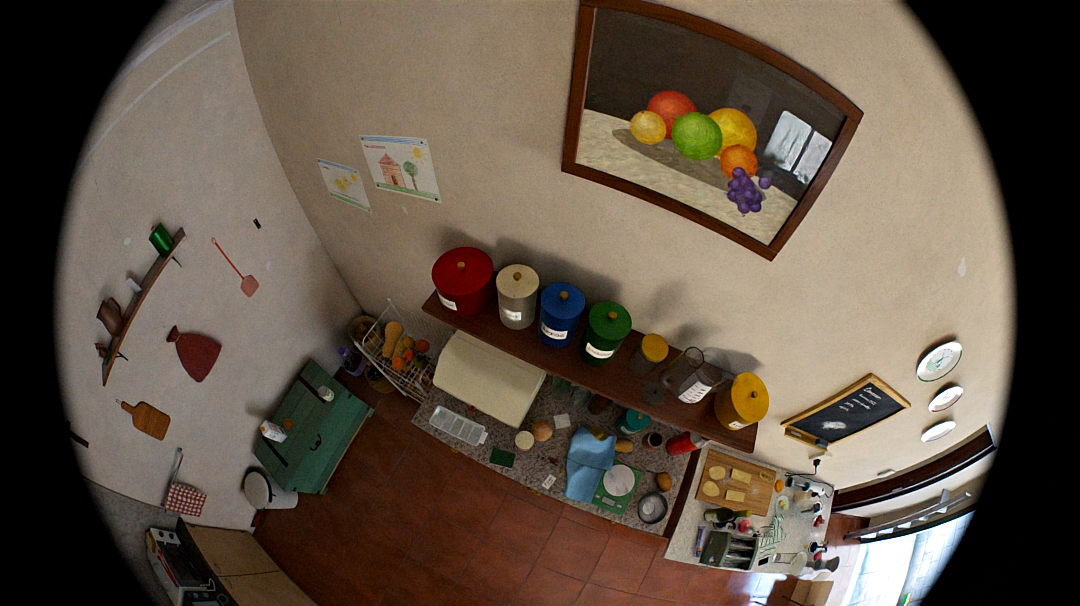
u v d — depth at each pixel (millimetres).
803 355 602
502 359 1214
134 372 448
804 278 466
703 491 1113
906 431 467
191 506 679
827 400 643
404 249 1128
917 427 414
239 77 569
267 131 881
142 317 497
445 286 791
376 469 1797
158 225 476
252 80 627
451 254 851
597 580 1463
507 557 1551
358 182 908
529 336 845
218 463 1015
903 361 376
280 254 1289
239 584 612
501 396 1163
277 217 1179
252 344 1252
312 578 1207
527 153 583
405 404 2084
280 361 1502
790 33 181
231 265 986
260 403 1379
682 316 740
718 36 241
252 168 905
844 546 1205
